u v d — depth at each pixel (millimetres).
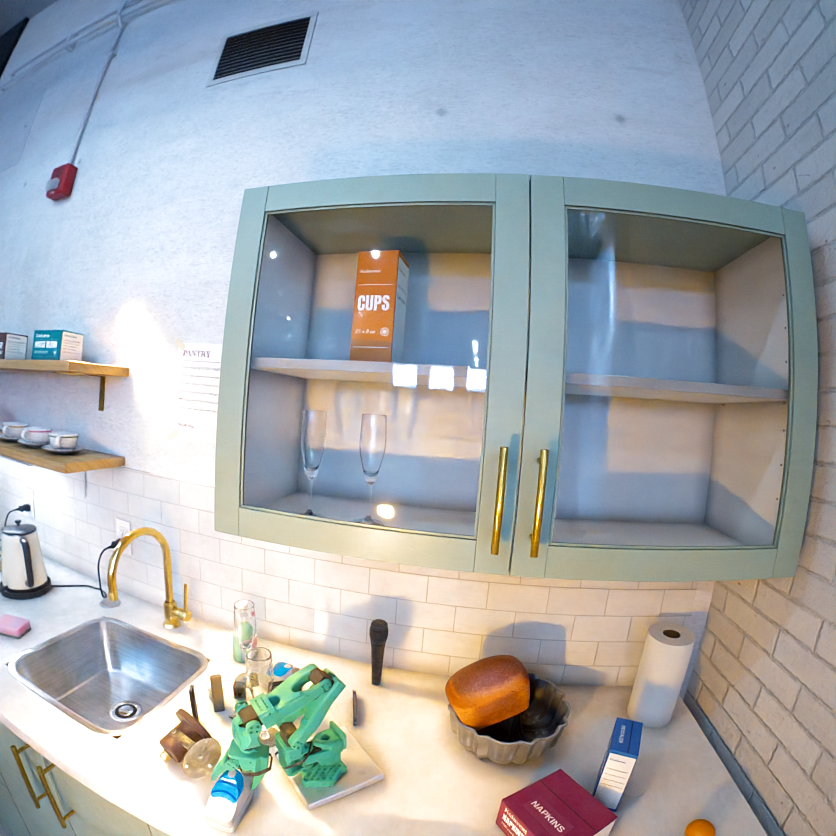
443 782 582
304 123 1064
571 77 928
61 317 1228
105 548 1047
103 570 1151
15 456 965
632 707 734
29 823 535
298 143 1065
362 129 1030
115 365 1162
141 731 587
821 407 551
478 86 975
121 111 1225
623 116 902
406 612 964
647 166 891
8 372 1294
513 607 918
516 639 913
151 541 1108
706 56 802
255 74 1106
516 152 954
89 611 963
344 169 1035
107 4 1333
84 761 464
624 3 895
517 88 955
